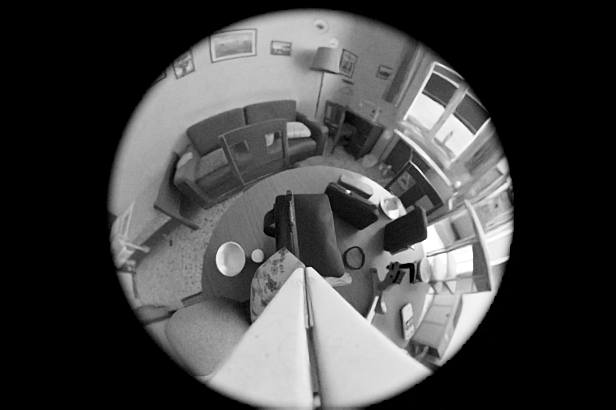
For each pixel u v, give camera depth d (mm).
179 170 535
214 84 441
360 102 1199
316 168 473
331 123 1513
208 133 725
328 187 299
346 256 297
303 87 1014
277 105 928
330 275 115
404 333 170
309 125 1119
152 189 505
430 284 703
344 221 370
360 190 397
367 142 1485
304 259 118
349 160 1805
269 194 378
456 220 1516
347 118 1803
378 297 237
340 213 350
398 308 235
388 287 229
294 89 997
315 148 1277
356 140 1561
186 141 714
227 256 253
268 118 1029
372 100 1193
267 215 179
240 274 247
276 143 1035
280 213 142
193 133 597
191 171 644
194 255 767
